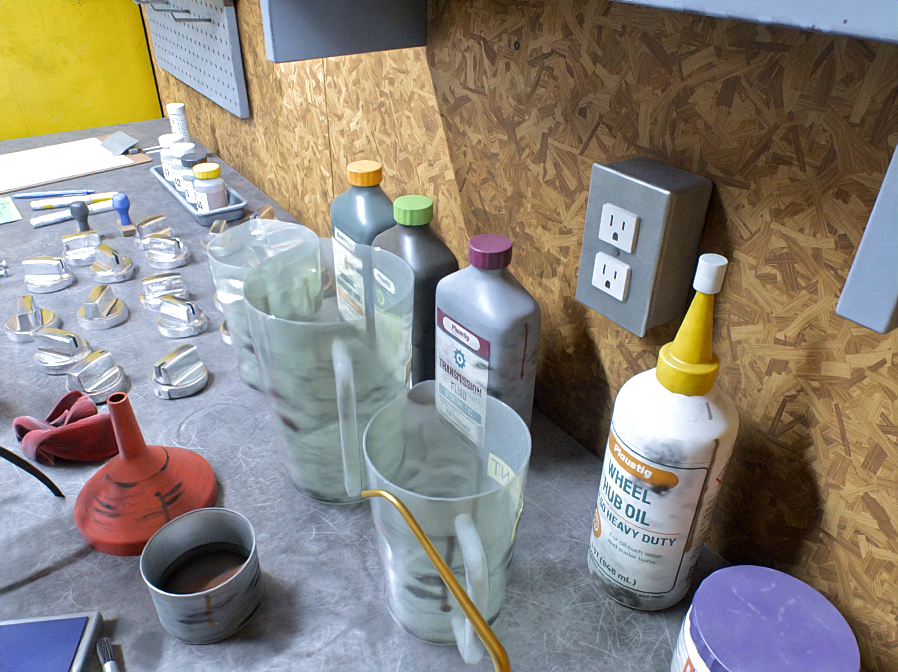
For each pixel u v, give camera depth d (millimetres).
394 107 823
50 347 805
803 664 428
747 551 574
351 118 922
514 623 535
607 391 659
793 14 216
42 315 882
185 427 726
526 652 515
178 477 610
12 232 1128
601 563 547
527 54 610
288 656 510
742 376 524
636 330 526
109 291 904
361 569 576
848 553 495
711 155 489
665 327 573
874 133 397
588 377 676
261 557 585
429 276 676
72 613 524
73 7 1544
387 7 675
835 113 411
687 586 545
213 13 1165
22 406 752
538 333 626
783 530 537
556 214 642
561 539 605
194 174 1131
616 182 498
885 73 383
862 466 466
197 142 1540
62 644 500
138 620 534
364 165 776
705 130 487
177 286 934
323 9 640
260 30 1084
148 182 1327
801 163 437
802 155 435
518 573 574
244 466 677
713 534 599
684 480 466
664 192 466
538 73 606
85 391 748
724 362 534
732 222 491
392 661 508
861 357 444
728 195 487
